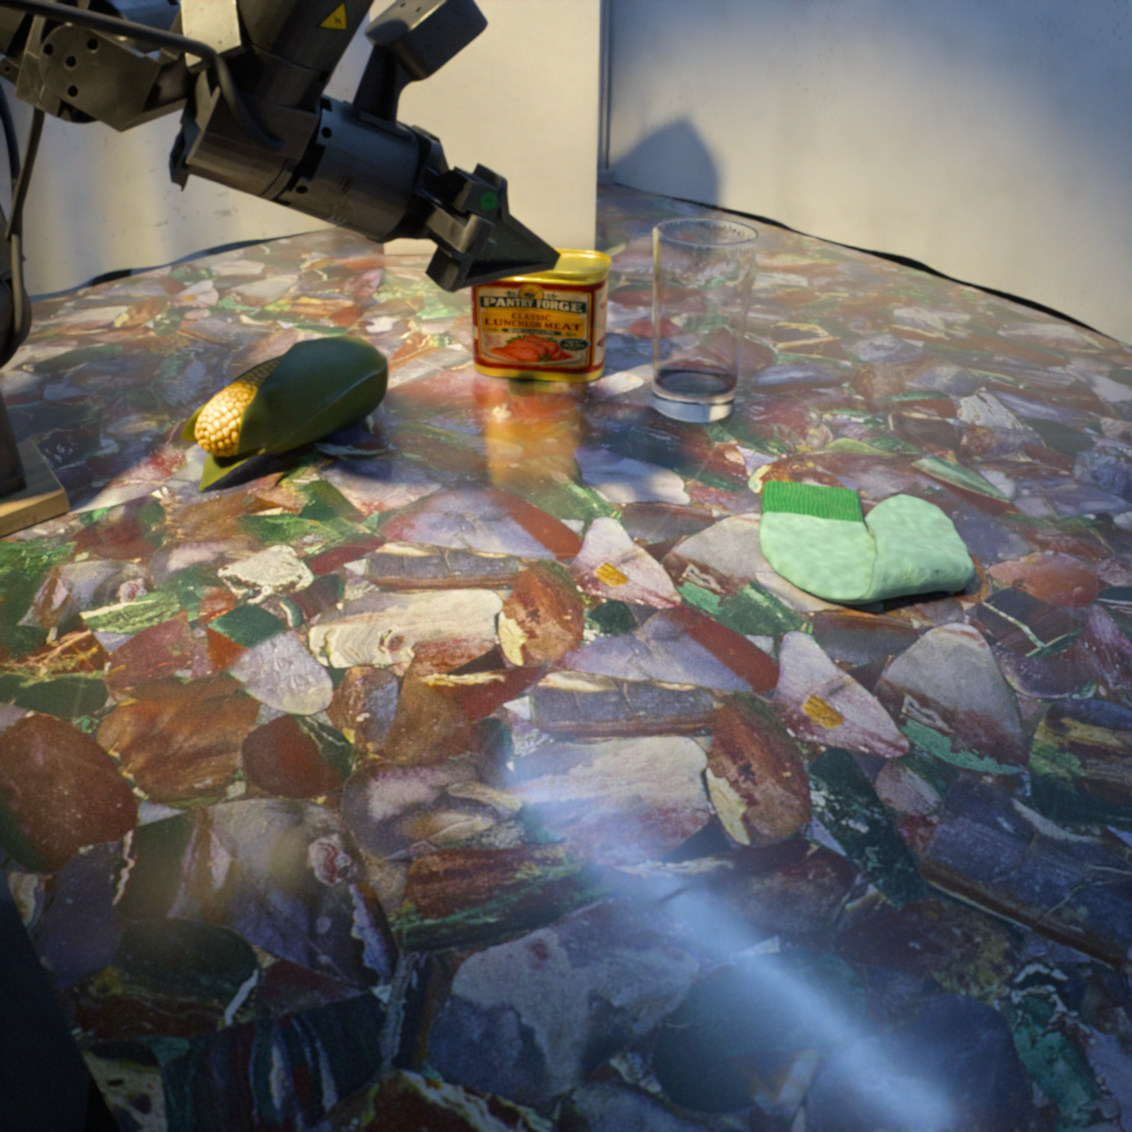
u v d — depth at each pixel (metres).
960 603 0.457
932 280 0.921
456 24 0.394
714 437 0.605
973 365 0.727
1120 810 0.341
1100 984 0.275
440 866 0.325
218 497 0.535
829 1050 0.265
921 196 0.947
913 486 0.556
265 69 0.352
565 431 0.608
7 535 0.500
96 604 0.448
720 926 0.305
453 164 0.894
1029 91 0.789
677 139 1.143
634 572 0.477
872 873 0.322
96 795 0.345
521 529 0.510
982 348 0.761
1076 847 0.327
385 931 0.302
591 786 0.358
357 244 0.982
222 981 0.282
